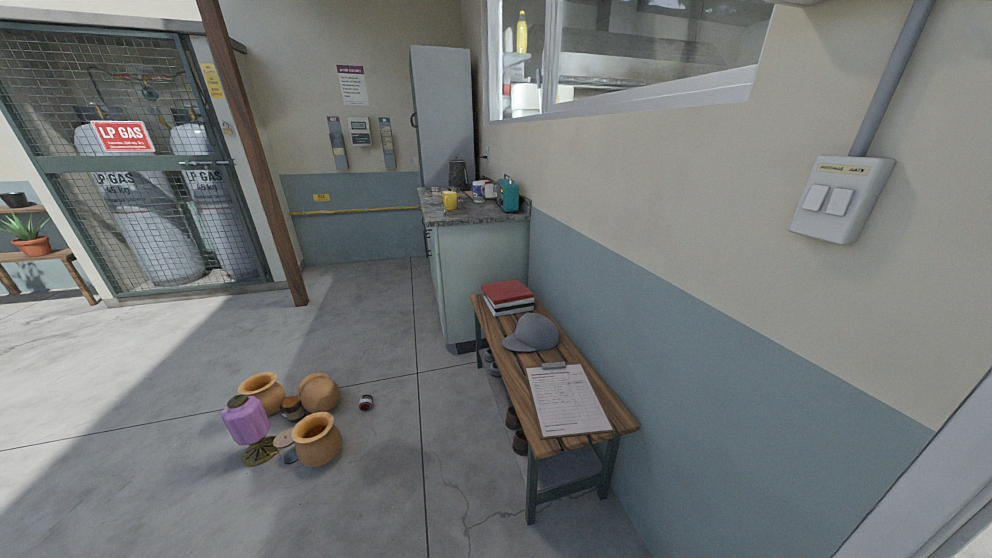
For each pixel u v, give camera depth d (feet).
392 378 5.808
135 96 7.860
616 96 3.435
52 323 7.370
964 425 1.256
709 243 2.257
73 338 6.842
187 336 6.947
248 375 5.847
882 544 1.543
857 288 1.515
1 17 5.578
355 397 5.382
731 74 2.227
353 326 7.362
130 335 6.962
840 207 1.441
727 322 2.196
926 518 1.392
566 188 4.225
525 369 3.842
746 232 1.994
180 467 4.228
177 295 8.338
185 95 8.116
